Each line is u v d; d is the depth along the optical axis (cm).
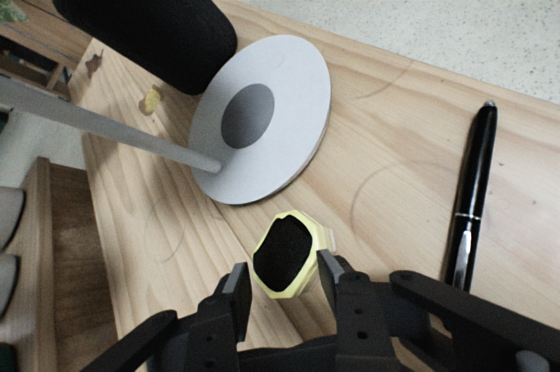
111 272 34.3
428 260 14.6
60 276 35.2
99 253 41.9
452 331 6.7
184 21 25.1
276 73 23.8
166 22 24.3
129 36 24.0
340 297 7.2
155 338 7.6
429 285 7.9
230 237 23.8
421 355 7.9
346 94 20.8
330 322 16.8
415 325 8.2
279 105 22.5
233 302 9.8
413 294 7.8
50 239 38.0
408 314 8.2
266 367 5.7
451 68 85.3
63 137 335.0
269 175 21.1
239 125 24.9
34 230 38.6
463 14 88.0
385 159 17.6
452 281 12.9
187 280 25.6
